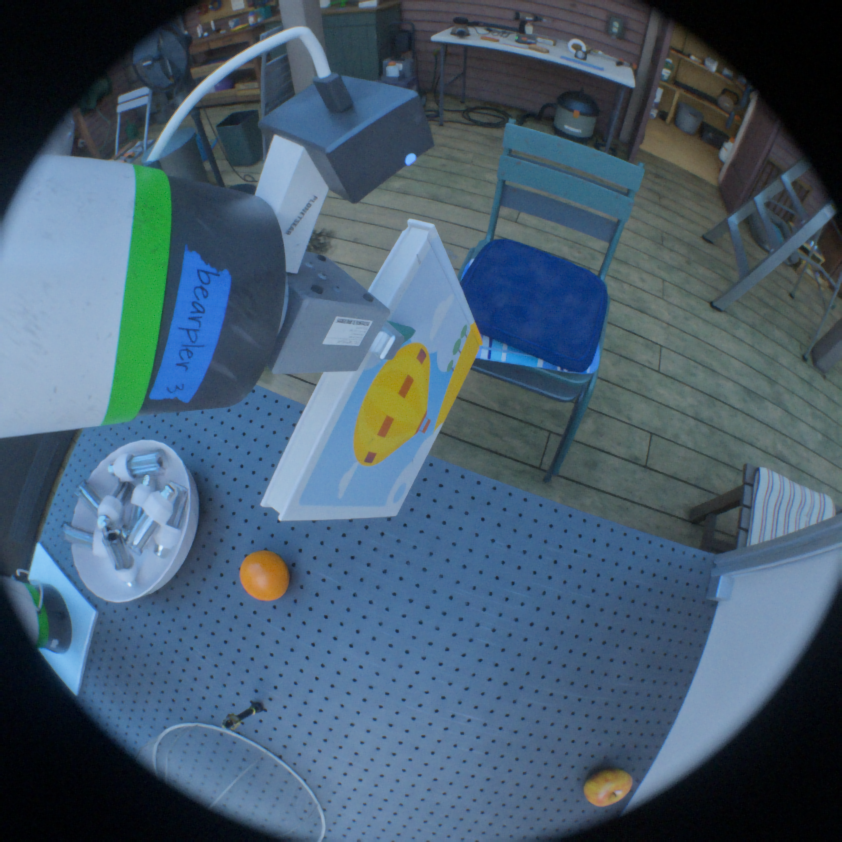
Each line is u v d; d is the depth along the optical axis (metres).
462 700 0.482
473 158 2.192
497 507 0.608
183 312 0.114
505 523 0.597
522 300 0.943
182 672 0.480
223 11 2.043
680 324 1.675
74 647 0.452
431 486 0.623
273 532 0.592
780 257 1.265
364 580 0.564
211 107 2.905
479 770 0.424
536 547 0.580
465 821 0.374
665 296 1.745
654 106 2.676
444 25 2.067
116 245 0.087
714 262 1.880
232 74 2.856
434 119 2.439
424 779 0.419
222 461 0.640
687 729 0.379
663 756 0.381
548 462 1.415
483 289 0.955
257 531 0.592
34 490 1.201
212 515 0.600
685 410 1.490
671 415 1.481
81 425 0.109
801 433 1.420
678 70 2.259
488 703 0.479
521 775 0.415
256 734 0.444
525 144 0.888
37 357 0.074
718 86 2.164
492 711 0.477
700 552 0.557
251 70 2.797
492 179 2.093
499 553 0.579
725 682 0.372
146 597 0.532
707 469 1.378
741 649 0.383
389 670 0.505
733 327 1.681
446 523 0.599
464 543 0.586
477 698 0.483
